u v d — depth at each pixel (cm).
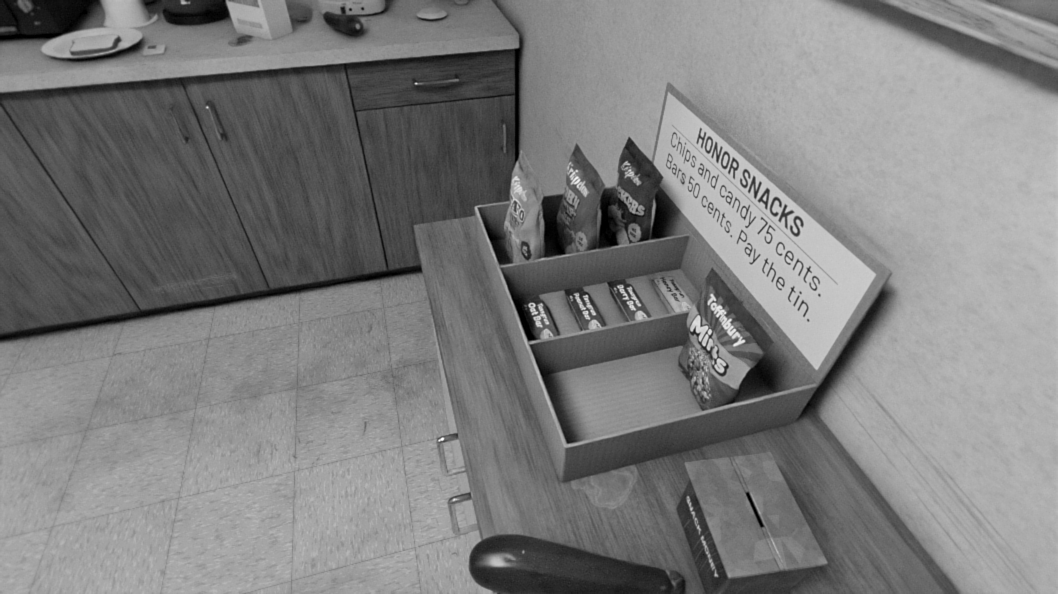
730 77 71.0
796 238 58.6
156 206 164.1
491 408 65.7
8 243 159.6
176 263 178.6
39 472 153.0
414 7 172.8
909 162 48.9
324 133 163.0
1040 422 42.2
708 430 59.7
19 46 143.4
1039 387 41.8
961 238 45.6
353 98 158.4
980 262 44.4
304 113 157.5
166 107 146.6
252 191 169.1
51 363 181.4
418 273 217.1
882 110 50.6
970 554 49.9
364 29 156.8
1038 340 41.3
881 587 51.5
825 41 55.4
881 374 56.0
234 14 149.7
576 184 77.1
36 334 190.8
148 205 163.2
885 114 50.3
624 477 59.4
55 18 143.7
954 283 46.8
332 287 210.4
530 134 170.2
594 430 63.2
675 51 82.5
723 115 73.8
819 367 58.8
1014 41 37.3
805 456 61.6
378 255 198.5
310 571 134.7
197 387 175.0
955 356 47.9
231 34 152.3
